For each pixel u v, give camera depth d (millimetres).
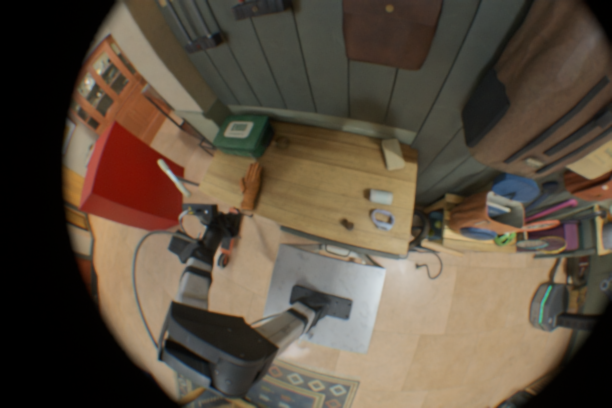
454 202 948
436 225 1248
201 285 193
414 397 653
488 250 811
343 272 483
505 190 582
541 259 1061
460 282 1090
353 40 260
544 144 196
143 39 210
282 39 354
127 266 945
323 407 624
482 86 271
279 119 723
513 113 198
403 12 188
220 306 988
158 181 1090
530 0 119
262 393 641
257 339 141
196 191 1421
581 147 151
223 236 386
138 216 821
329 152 666
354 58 296
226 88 559
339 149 671
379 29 230
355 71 416
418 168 811
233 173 632
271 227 1302
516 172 308
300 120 699
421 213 1152
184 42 343
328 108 578
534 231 897
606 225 390
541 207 814
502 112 217
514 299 948
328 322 415
